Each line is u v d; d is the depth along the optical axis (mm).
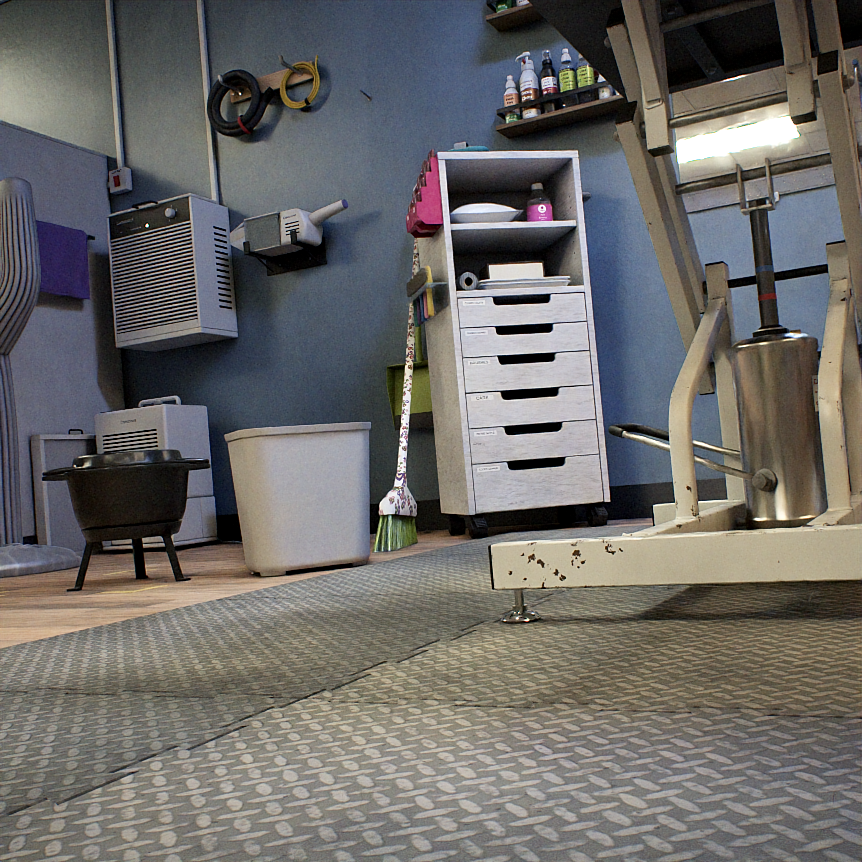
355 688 818
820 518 1077
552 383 2734
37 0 4145
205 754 650
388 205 3383
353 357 3447
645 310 2982
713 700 677
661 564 1020
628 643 914
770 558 971
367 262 3421
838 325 1344
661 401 2961
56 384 3628
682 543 1010
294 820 506
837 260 1503
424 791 534
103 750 683
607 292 3035
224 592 1814
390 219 3380
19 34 4193
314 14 3519
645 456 2983
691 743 581
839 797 472
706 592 1203
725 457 1578
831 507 1187
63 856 482
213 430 3726
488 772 558
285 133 3576
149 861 466
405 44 3353
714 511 1370
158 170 3847
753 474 1398
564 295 2757
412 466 3342
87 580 2393
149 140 3867
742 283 1579
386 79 3387
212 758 638
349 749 632
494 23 3134
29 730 766
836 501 1185
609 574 1045
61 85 4082
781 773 514
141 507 2095
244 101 3659
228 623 1297
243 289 3662
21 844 505
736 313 2862
